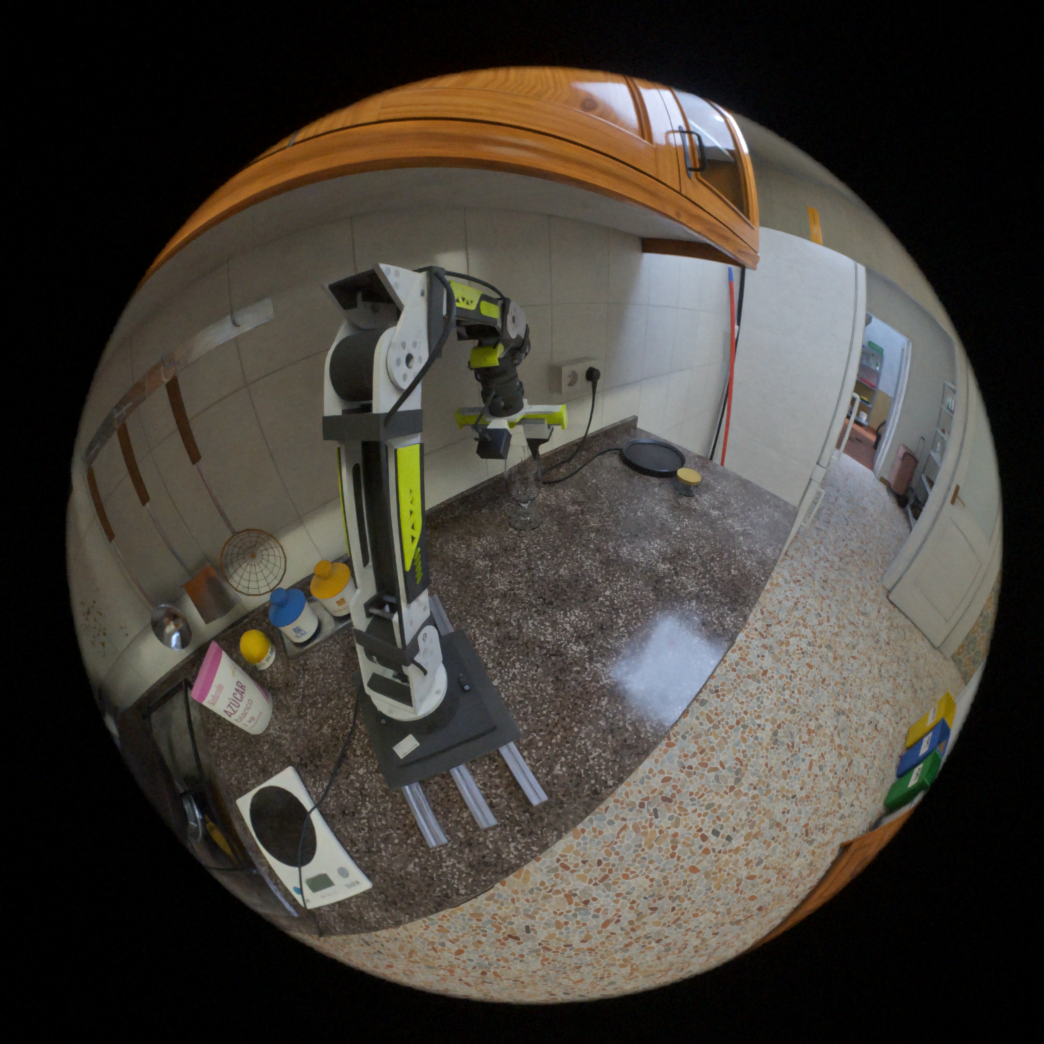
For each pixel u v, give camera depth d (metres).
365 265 0.344
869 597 1.449
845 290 0.658
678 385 1.148
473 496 0.729
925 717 0.542
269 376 0.343
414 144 0.090
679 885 0.615
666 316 0.883
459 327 0.373
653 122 0.127
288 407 0.391
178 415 0.215
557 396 0.771
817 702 1.068
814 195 0.494
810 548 1.829
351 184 0.157
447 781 0.337
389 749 0.330
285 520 0.472
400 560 0.262
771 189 0.749
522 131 0.112
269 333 0.307
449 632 0.487
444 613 0.513
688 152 0.183
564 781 0.339
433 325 0.222
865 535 1.894
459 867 0.248
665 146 0.168
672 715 0.394
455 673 0.415
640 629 0.503
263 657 0.420
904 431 2.009
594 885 0.678
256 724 0.333
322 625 0.506
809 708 1.059
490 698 0.404
